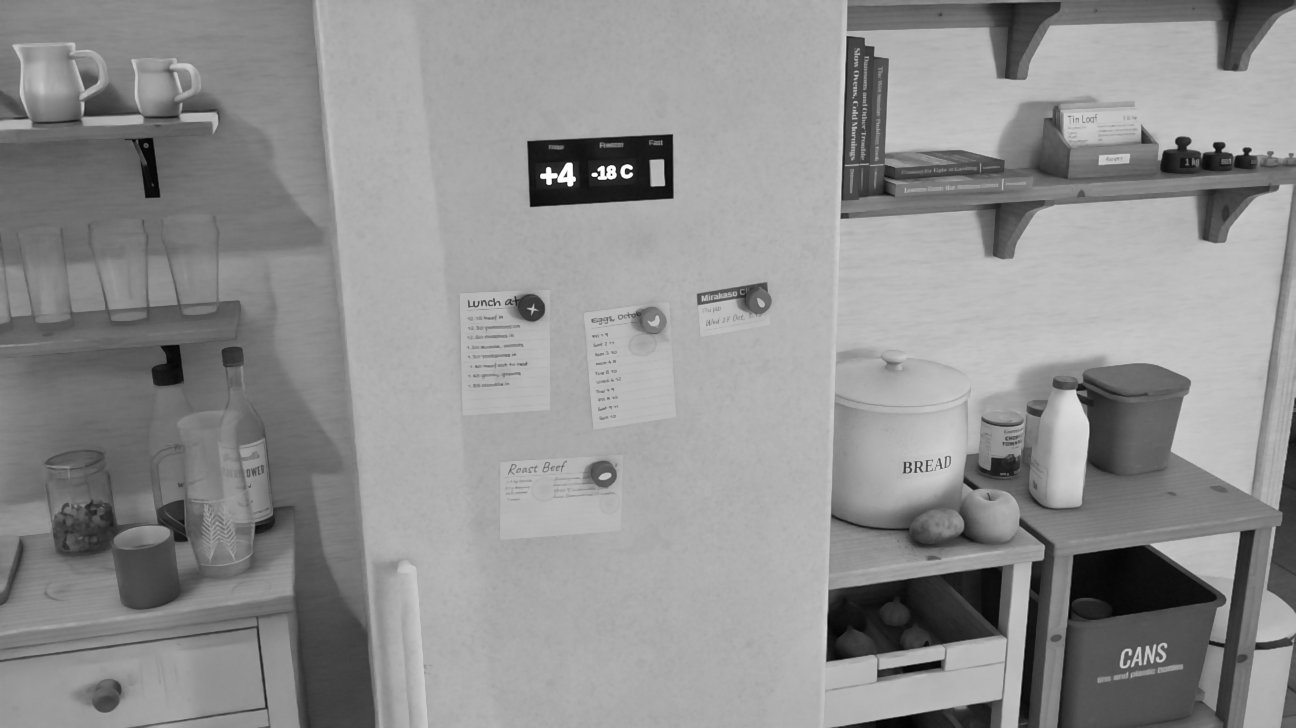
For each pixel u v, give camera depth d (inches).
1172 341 99.24
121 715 72.68
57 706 71.57
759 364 62.40
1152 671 88.50
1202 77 93.23
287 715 75.30
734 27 57.29
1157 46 91.57
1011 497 81.64
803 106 59.18
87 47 73.94
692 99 57.74
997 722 85.70
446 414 59.05
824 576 66.91
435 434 59.19
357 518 78.82
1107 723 89.11
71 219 76.38
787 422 63.71
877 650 90.07
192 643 72.53
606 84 56.56
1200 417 102.03
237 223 78.88
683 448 62.66
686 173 58.67
